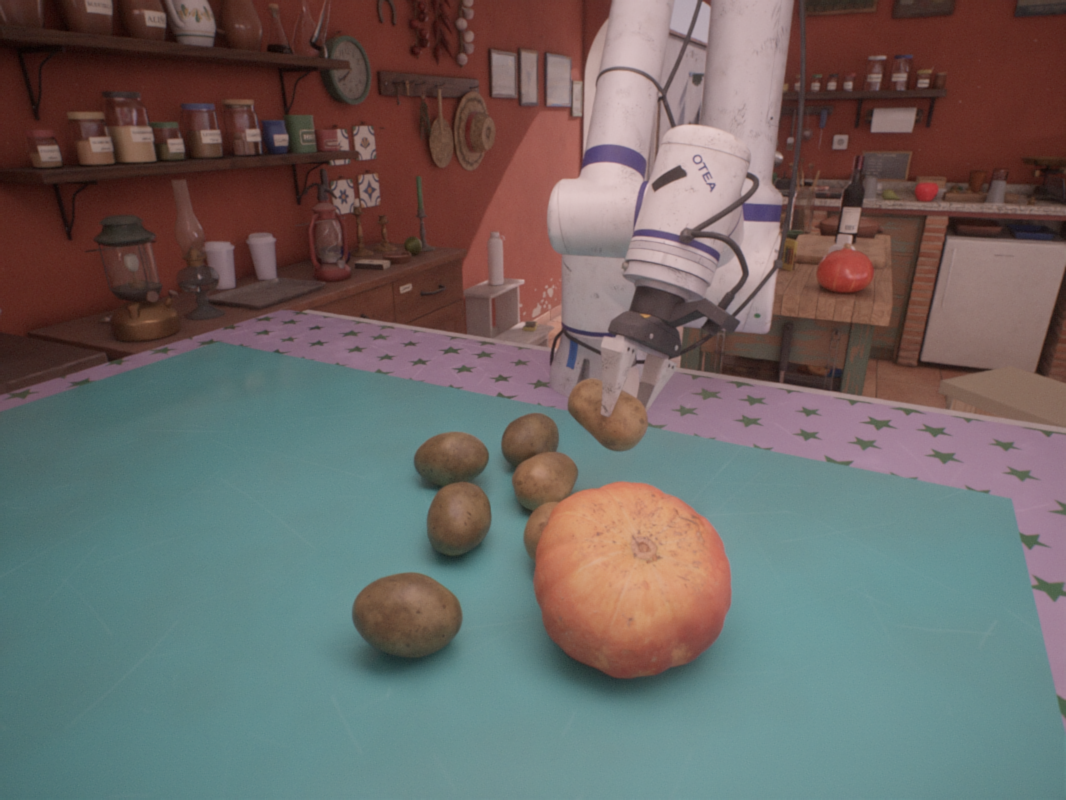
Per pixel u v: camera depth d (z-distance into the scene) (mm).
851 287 1885
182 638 642
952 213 3633
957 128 3989
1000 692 578
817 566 738
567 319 1169
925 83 3868
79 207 1873
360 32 2743
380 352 1416
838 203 3831
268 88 2379
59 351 1548
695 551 597
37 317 1820
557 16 4292
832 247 2130
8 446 1019
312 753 526
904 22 3923
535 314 4682
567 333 1167
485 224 3877
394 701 571
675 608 559
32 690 586
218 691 583
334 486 903
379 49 2859
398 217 3147
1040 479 912
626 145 887
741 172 729
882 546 771
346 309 2277
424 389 1221
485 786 499
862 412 1118
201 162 1964
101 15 1698
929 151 4084
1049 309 3605
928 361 3935
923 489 888
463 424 1082
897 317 3957
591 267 1101
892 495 874
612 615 555
